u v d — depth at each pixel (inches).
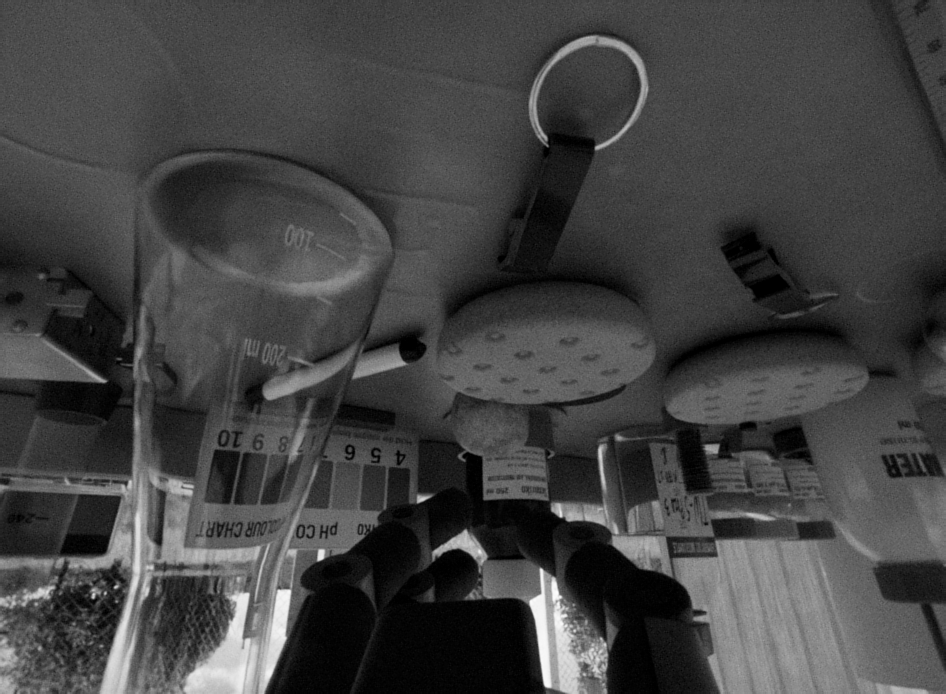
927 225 6.67
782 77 4.58
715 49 4.32
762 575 163.10
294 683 2.70
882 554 10.82
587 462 20.83
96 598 1034.03
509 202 6.08
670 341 10.01
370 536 4.49
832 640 143.52
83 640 927.73
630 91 4.69
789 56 4.39
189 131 5.02
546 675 161.87
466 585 5.32
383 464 14.02
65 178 5.60
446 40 4.20
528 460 13.37
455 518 5.24
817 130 5.16
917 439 11.06
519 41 4.22
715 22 4.10
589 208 6.21
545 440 13.77
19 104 4.71
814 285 8.07
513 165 5.52
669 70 4.49
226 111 4.81
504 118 4.94
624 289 8.07
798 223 6.57
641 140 5.23
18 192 5.79
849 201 6.19
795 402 10.72
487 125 5.02
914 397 13.92
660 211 6.29
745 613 165.37
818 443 12.18
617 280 7.81
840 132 5.19
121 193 5.83
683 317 9.04
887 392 11.53
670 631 3.33
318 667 2.82
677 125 5.06
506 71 4.47
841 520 11.49
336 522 12.67
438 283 7.79
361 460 13.69
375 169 5.54
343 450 13.51
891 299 8.57
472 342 7.55
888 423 11.22
